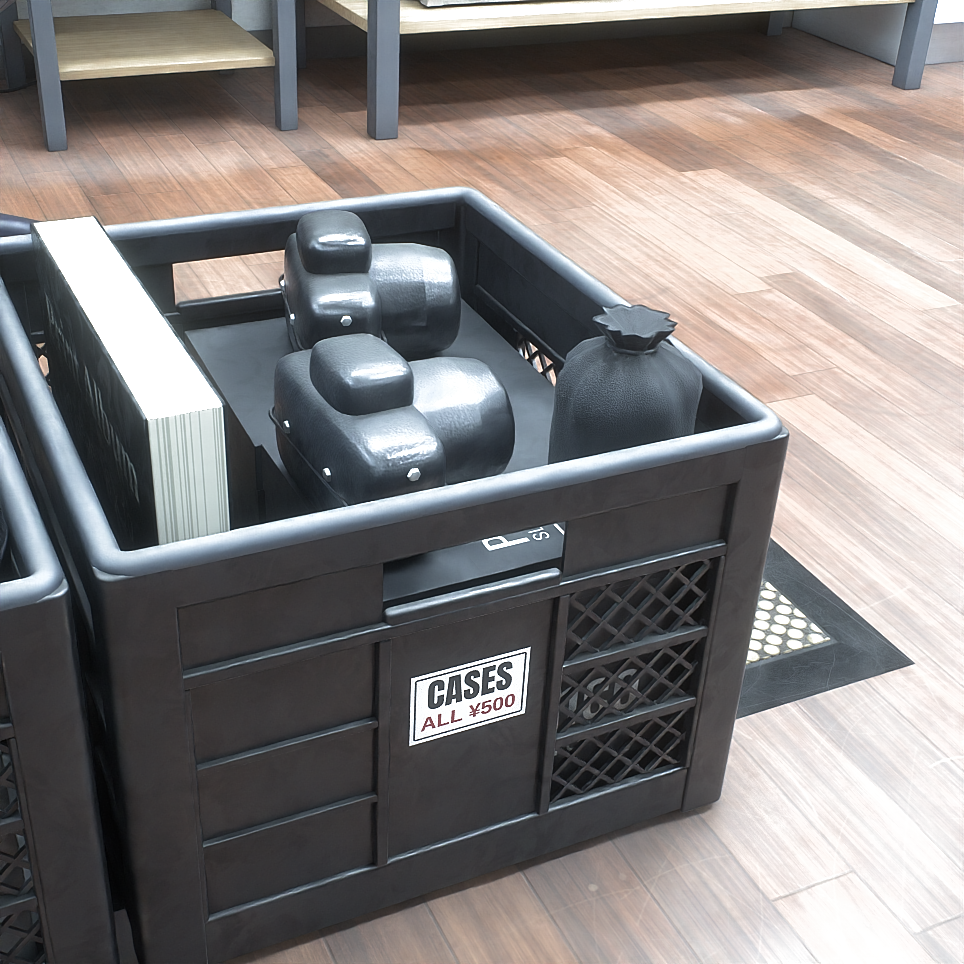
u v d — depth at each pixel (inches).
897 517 50.26
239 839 29.56
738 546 31.88
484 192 78.78
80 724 26.29
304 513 32.34
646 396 30.20
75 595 28.93
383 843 31.62
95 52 83.93
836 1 97.36
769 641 43.10
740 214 77.69
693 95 99.07
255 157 82.19
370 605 28.10
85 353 32.19
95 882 28.42
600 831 35.13
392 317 37.69
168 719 26.94
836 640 43.46
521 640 30.58
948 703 41.20
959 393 59.34
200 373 29.23
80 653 30.32
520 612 30.13
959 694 41.60
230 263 67.88
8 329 32.93
